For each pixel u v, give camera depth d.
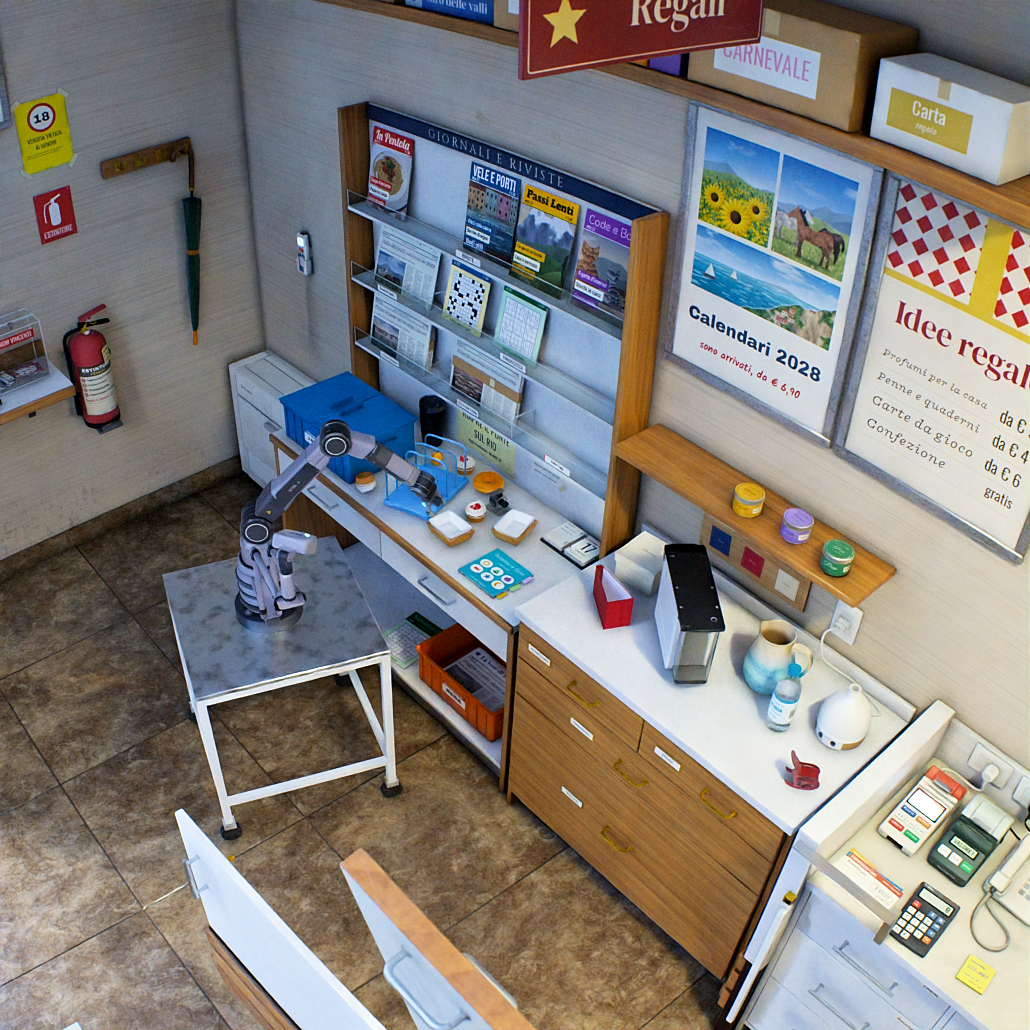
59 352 4.154
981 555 2.262
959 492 2.240
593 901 3.290
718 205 2.463
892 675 2.637
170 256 4.241
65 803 3.615
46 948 3.168
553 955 3.146
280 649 3.193
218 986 3.082
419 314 3.494
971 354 2.069
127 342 4.332
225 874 2.332
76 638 4.246
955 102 1.643
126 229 4.049
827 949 2.390
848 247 2.214
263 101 3.917
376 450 2.939
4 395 3.876
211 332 4.568
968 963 2.115
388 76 3.257
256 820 3.564
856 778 2.356
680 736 2.635
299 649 3.191
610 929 3.208
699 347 2.727
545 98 2.767
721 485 2.753
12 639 4.246
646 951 3.140
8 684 4.054
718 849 2.685
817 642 2.798
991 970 2.093
